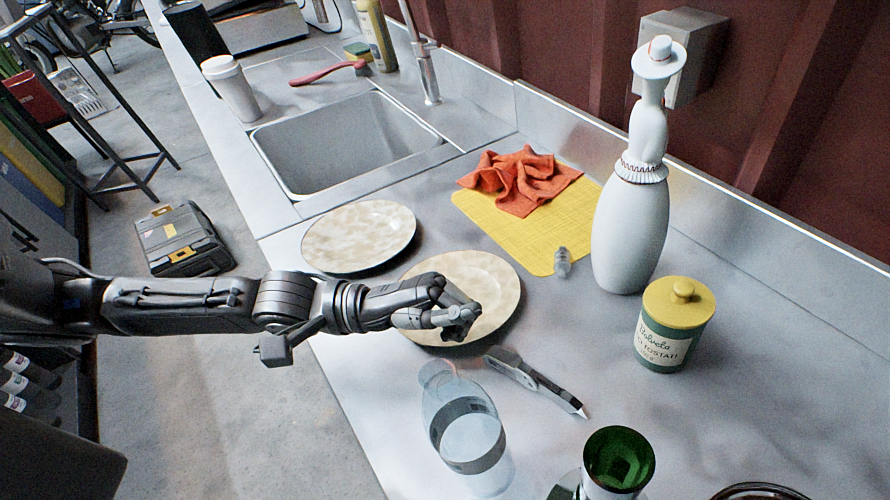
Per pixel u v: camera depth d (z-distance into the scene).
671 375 0.502
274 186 0.820
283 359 0.355
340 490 1.372
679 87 0.508
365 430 0.484
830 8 0.378
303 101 1.058
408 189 0.783
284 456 1.458
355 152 1.151
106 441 1.541
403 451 0.465
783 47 0.457
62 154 2.667
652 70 0.363
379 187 0.794
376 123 1.133
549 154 0.814
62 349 1.600
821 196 0.510
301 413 1.559
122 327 0.425
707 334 0.535
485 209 0.727
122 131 3.194
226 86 0.924
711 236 0.611
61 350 1.591
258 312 0.404
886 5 0.371
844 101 0.438
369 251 0.671
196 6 0.940
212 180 2.634
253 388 1.642
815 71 0.421
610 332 0.547
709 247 0.625
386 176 0.816
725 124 0.561
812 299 0.532
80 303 0.411
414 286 0.410
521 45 0.817
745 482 0.306
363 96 1.071
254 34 1.269
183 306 0.412
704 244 0.630
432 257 0.631
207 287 0.418
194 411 1.595
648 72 0.363
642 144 0.419
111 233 2.358
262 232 0.731
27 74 2.576
